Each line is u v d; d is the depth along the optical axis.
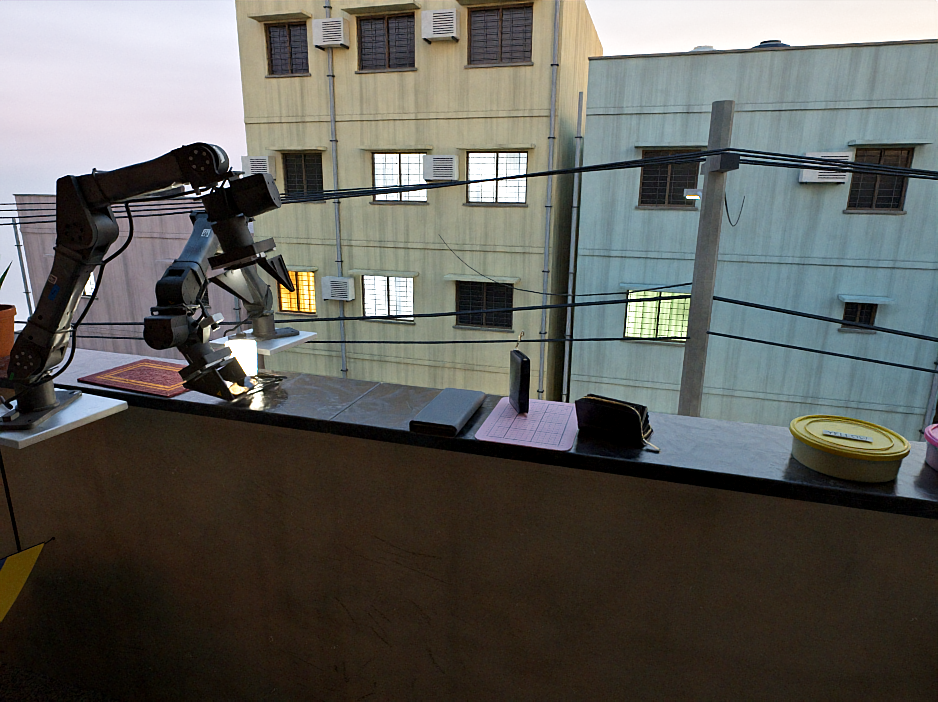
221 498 1.322
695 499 1.005
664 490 1.017
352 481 1.205
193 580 1.412
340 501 1.226
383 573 1.239
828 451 0.941
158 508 1.387
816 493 0.925
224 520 1.335
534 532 1.111
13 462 1.499
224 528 1.341
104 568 1.496
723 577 1.024
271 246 1.091
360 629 1.295
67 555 1.526
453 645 1.231
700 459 1.008
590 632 1.128
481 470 1.112
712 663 1.070
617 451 1.036
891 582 0.944
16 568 1.220
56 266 1.053
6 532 1.577
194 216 1.363
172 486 1.357
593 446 1.055
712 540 1.014
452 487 1.139
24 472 1.496
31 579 1.595
